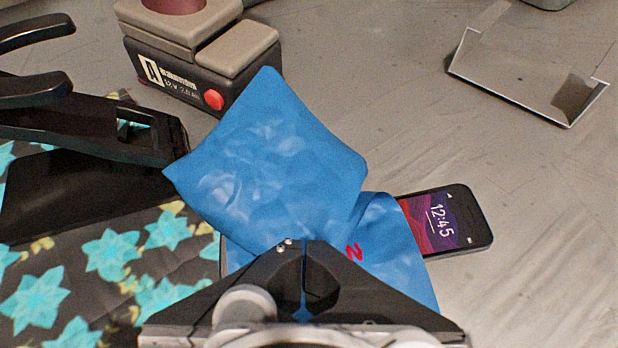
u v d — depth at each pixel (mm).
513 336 181
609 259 206
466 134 266
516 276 200
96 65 315
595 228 218
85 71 310
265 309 86
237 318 76
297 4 380
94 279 197
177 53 245
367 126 271
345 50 330
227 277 122
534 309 189
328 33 347
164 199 222
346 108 283
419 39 341
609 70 238
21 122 170
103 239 212
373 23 358
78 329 181
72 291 192
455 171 245
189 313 97
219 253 199
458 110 281
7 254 206
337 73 309
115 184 228
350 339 63
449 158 252
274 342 61
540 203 229
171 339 87
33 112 178
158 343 87
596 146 259
